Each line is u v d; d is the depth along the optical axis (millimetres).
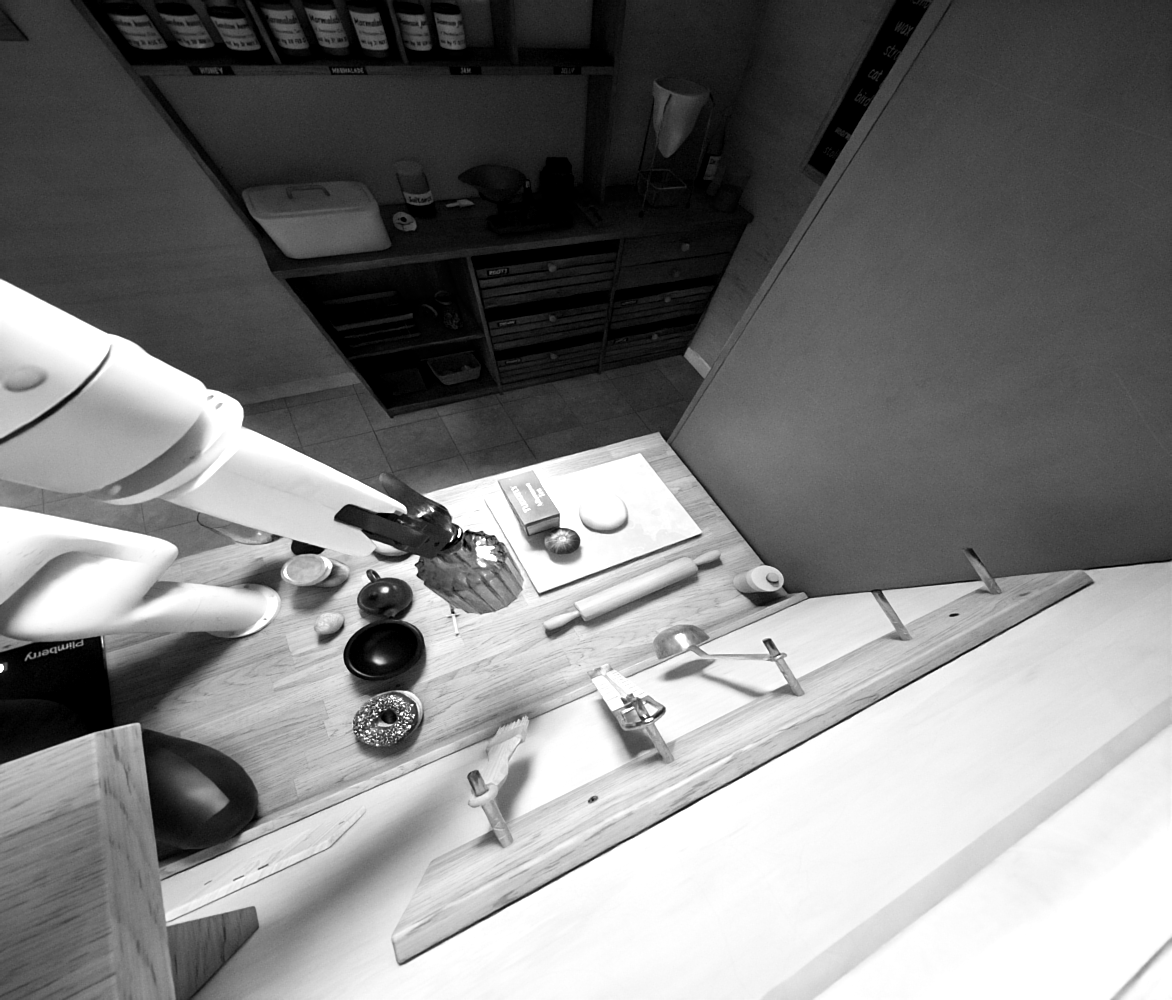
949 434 422
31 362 112
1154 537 325
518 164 1372
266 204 1064
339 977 203
